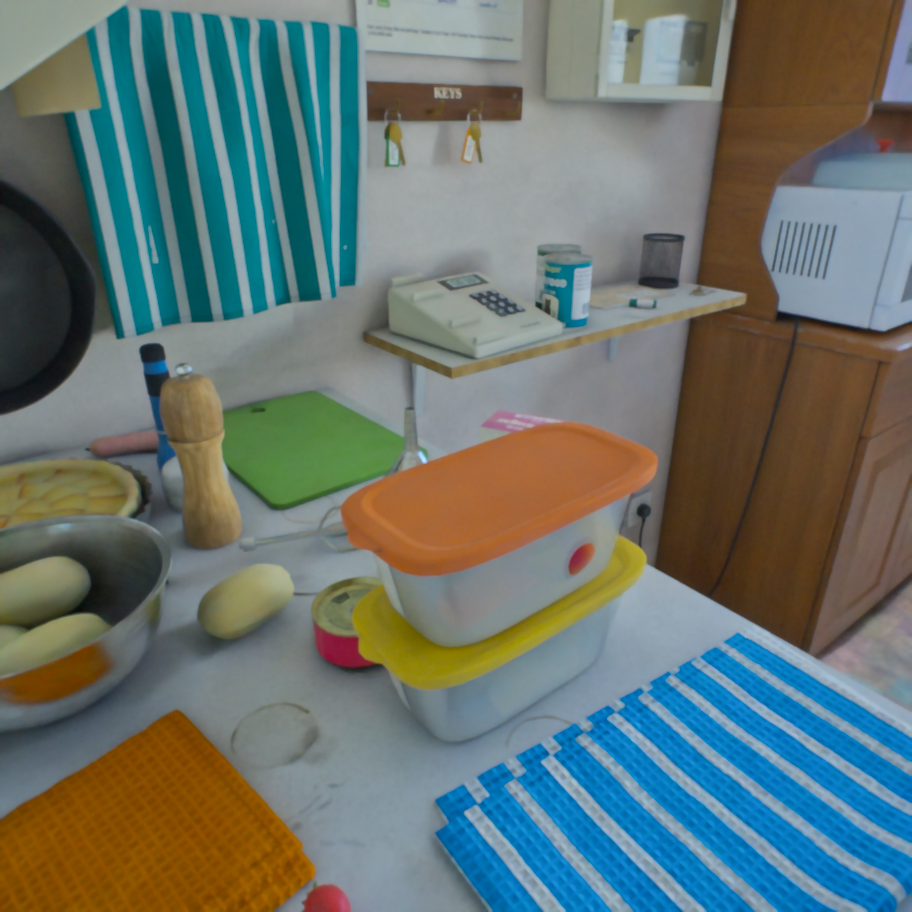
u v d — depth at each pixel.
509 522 0.392
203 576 0.621
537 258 1.154
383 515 0.400
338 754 0.443
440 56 1.008
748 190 1.440
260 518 0.714
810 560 1.556
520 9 1.056
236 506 0.674
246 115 0.811
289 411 0.965
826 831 0.387
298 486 0.761
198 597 0.593
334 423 0.924
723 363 1.597
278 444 0.863
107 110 0.729
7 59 0.316
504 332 0.968
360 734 0.458
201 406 0.605
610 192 1.324
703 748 0.440
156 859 0.370
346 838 0.390
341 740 0.453
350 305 1.058
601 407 1.540
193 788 0.406
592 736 0.445
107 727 0.464
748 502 1.611
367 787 0.421
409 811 0.406
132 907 0.347
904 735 0.445
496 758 0.439
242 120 0.807
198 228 0.819
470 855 0.373
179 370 0.602
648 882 0.362
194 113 0.775
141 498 0.701
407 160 1.033
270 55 0.820
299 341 1.025
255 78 0.823
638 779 0.418
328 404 0.989
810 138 1.317
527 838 0.382
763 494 1.606
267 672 0.510
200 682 0.502
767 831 0.387
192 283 0.848
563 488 0.429
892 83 1.211
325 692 0.492
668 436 1.757
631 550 0.509
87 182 0.735
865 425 1.382
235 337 0.962
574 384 1.454
